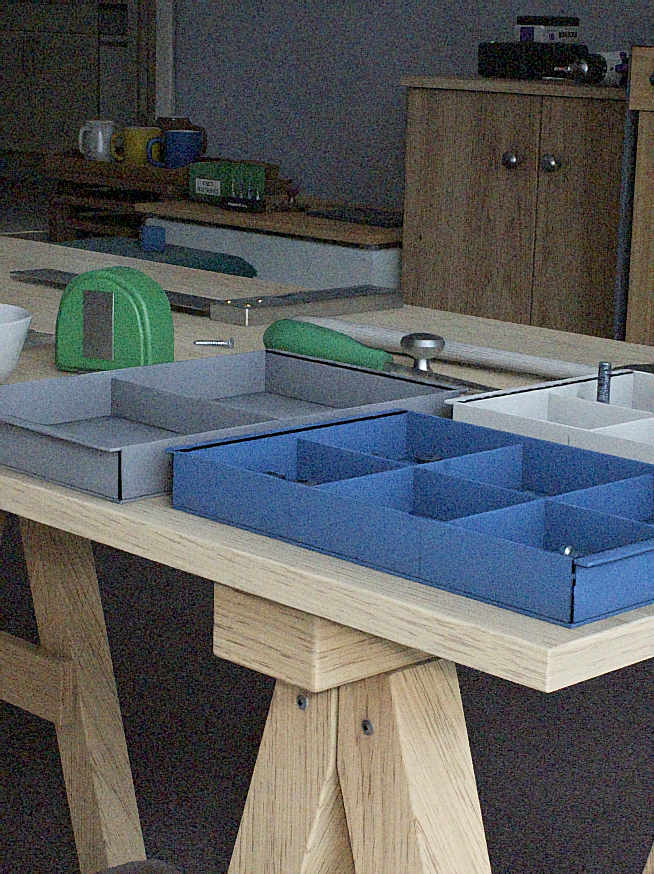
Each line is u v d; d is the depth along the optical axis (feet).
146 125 14.822
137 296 4.020
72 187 14.683
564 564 2.485
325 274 12.139
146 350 4.033
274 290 5.414
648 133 9.388
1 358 3.719
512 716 8.186
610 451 3.220
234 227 13.836
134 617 9.366
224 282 5.543
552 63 11.572
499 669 2.477
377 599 2.619
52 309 4.969
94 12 29.794
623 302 9.676
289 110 14.418
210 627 9.247
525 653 2.442
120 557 10.375
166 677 8.543
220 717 8.080
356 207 13.397
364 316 4.998
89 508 3.053
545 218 10.928
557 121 10.779
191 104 15.189
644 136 9.407
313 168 14.318
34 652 5.949
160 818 7.060
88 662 5.940
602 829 7.072
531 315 11.117
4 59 31.631
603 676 8.714
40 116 31.107
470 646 2.508
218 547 2.842
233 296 5.280
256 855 3.225
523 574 2.537
